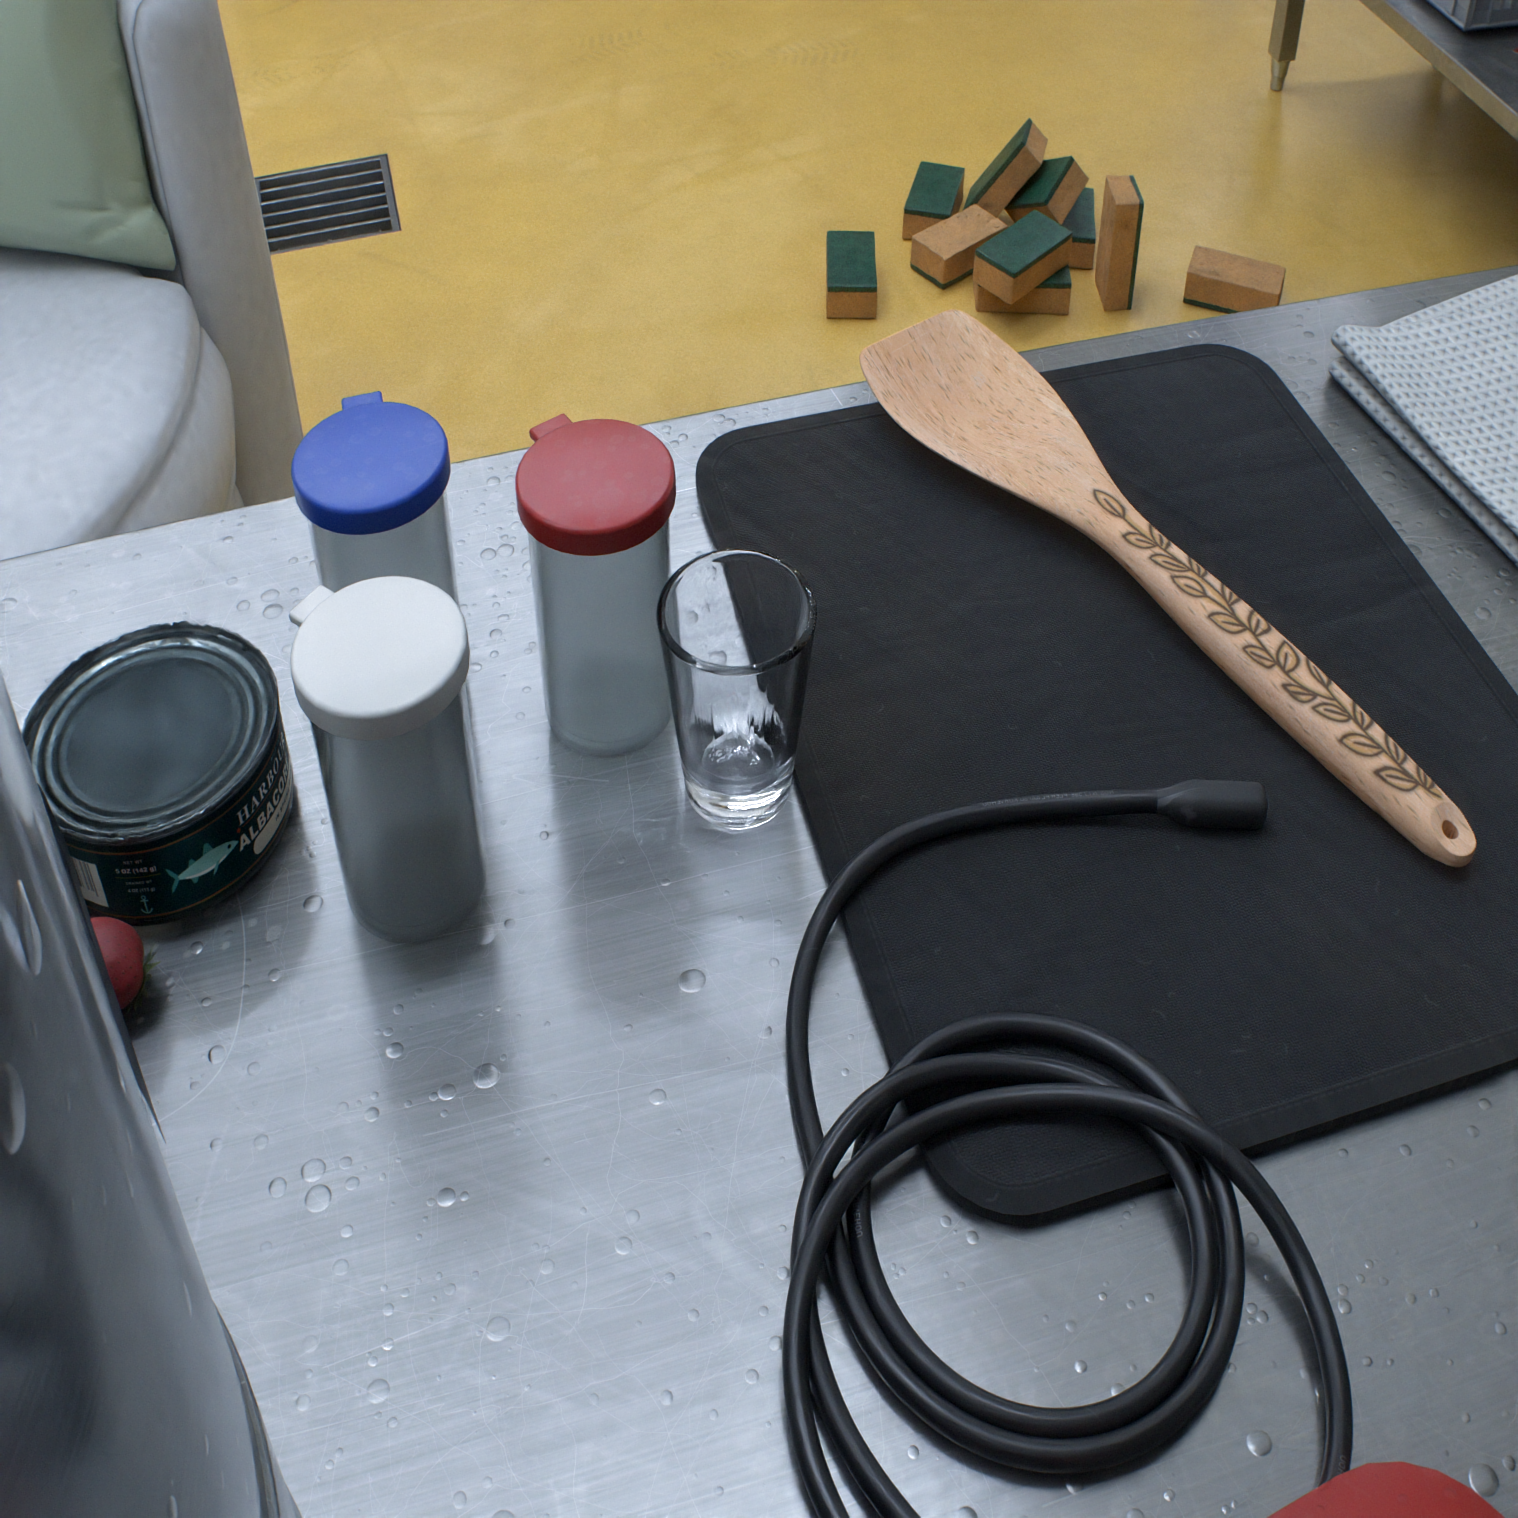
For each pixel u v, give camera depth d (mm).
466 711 560
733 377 2385
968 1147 444
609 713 559
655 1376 407
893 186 2756
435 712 450
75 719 513
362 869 514
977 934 491
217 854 494
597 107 2950
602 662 575
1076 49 3115
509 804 532
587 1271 426
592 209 2706
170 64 1505
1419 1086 455
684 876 512
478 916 502
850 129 2891
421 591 473
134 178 1556
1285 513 622
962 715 551
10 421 1452
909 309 2505
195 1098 459
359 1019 477
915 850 512
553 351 2432
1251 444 651
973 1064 451
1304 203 2734
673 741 550
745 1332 415
